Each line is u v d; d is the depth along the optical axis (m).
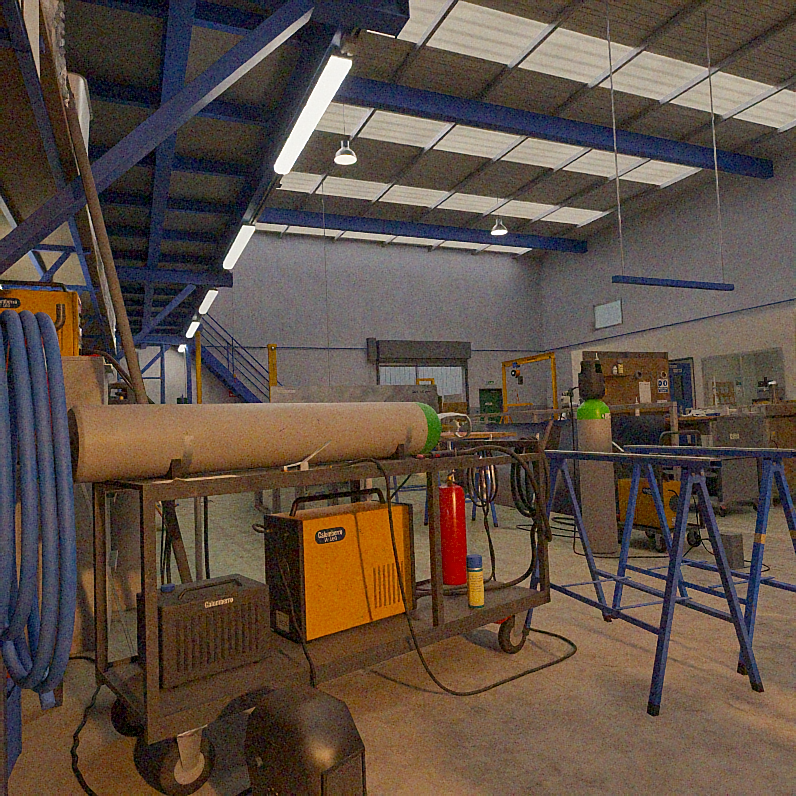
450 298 19.629
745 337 10.764
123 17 3.769
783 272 13.259
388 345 18.293
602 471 4.227
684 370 12.849
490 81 10.119
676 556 1.977
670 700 2.015
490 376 20.047
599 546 4.210
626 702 2.014
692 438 12.830
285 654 1.986
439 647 2.578
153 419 1.830
